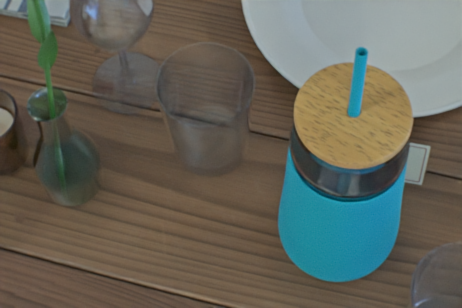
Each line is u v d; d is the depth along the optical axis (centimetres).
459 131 91.2
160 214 88.4
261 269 85.8
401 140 67.9
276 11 95.6
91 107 93.7
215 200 88.9
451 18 95.8
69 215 88.7
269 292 84.8
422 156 86.7
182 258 86.5
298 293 84.7
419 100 90.5
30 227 88.2
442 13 96.1
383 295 84.3
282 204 80.2
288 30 94.6
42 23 72.4
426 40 94.7
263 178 89.7
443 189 88.7
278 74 94.6
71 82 95.0
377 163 67.6
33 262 86.7
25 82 95.4
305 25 95.6
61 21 97.3
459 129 91.3
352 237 76.1
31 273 86.2
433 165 89.7
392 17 96.0
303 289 84.8
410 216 87.6
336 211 72.8
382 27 95.5
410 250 86.1
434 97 90.6
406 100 69.3
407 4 96.6
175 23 97.7
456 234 86.6
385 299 84.1
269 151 91.0
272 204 88.5
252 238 87.1
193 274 85.8
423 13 96.1
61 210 88.9
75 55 96.4
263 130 92.0
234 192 89.2
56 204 89.2
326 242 77.2
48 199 89.5
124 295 85.0
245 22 97.5
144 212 88.6
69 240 87.6
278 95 93.6
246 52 95.9
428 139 91.0
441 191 88.6
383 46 94.5
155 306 84.5
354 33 95.2
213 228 87.7
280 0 96.3
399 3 96.7
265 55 92.9
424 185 88.9
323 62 92.9
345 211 72.6
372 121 68.7
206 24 97.5
